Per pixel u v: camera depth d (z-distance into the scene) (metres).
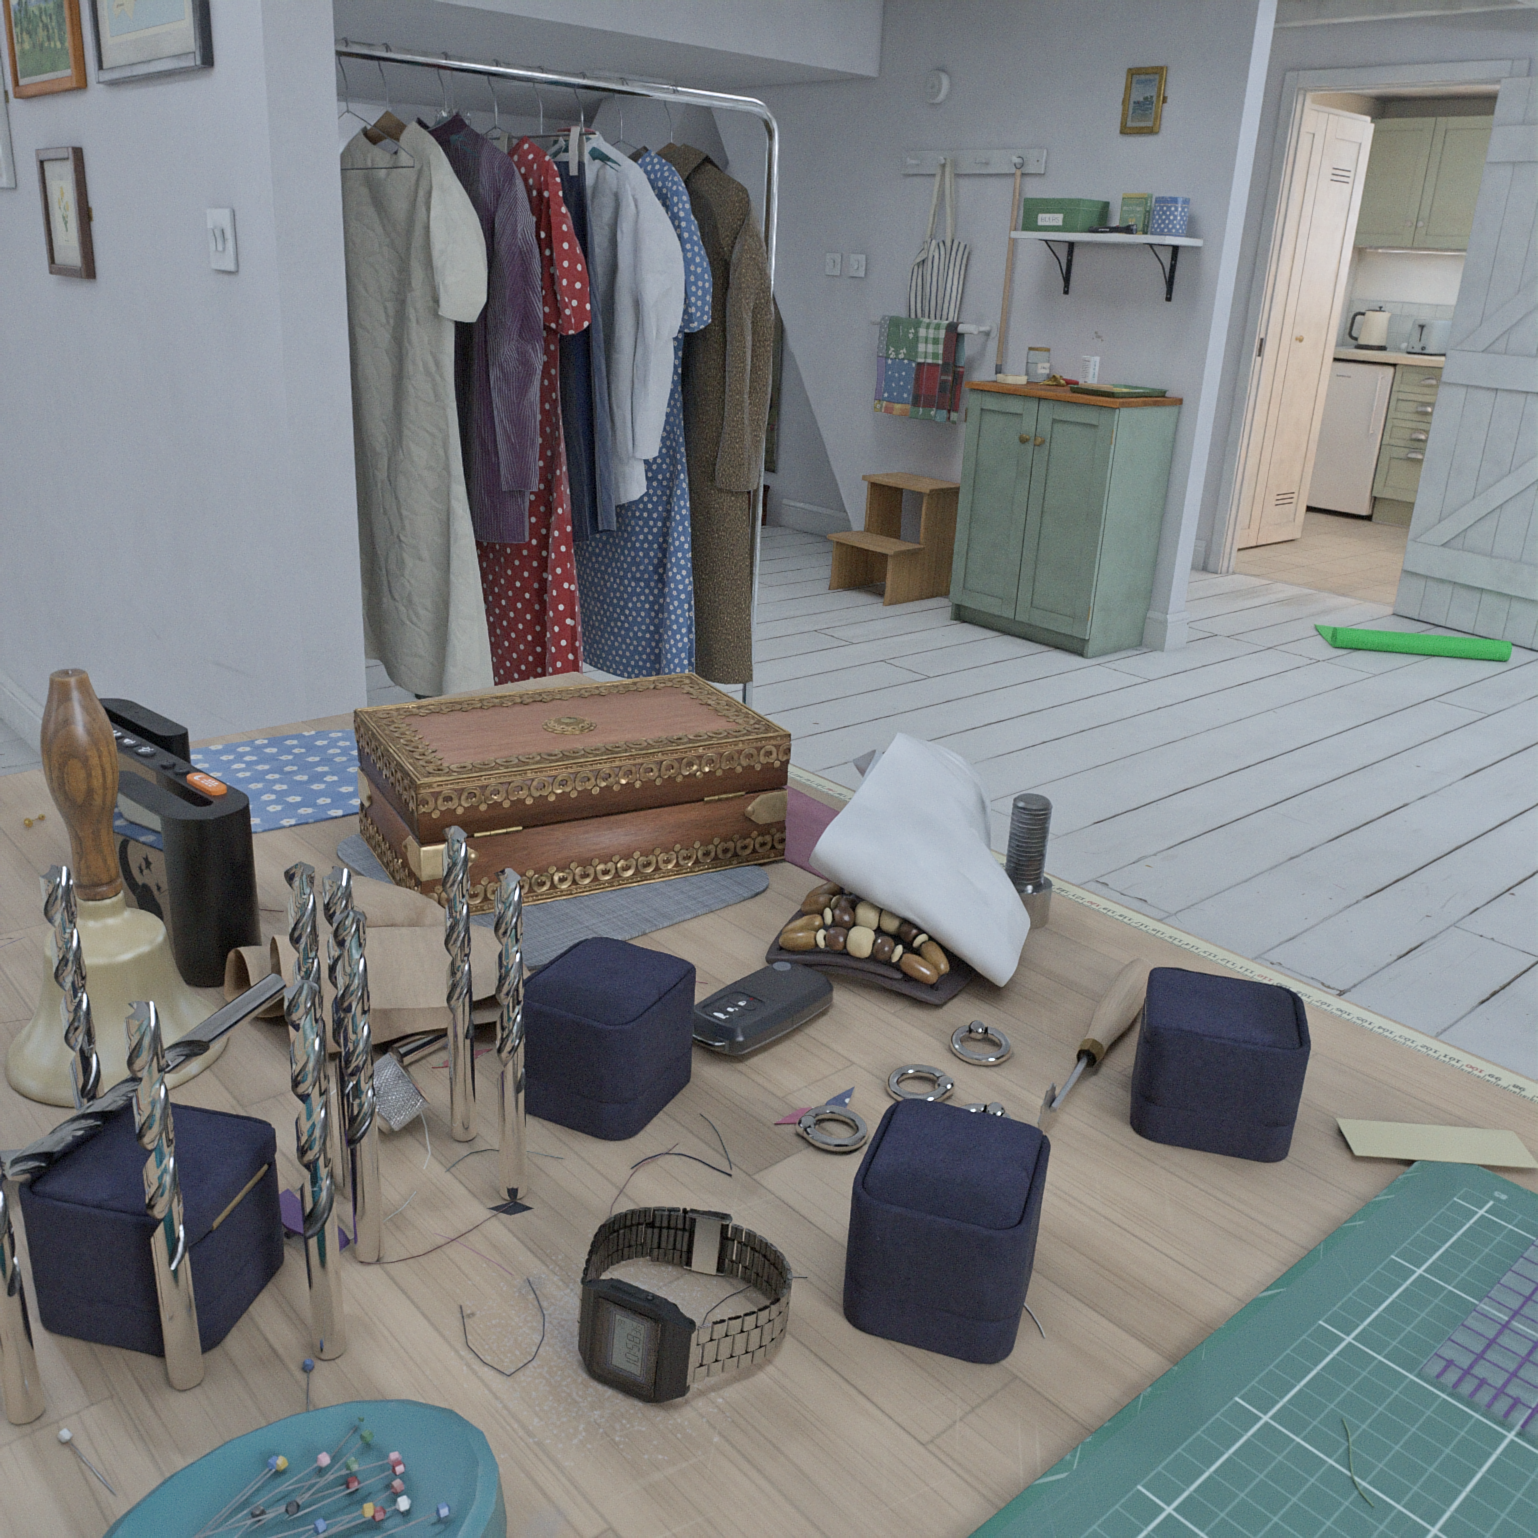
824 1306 0.442
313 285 1.958
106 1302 0.404
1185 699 4.339
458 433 2.239
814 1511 0.369
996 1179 0.426
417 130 2.144
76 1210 0.394
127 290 2.375
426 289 2.198
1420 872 3.137
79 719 0.500
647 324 2.367
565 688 0.793
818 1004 0.602
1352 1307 0.448
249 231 1.963
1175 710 4.222
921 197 5.296
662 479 2.614
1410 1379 0.419
